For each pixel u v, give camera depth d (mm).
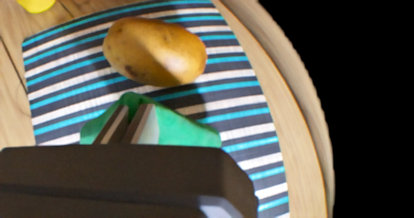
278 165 218
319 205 183
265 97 223
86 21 305
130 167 80
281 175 216
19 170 99
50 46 324
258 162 230
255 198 71
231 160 73
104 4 298
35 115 330
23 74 342
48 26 329
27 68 336
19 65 345
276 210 219
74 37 311
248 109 232
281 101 212
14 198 92
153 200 70
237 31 227
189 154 76
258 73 223
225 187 63
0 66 358
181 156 77
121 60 232
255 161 232
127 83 287
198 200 64
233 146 242
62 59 317
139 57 214
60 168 91
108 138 117
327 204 193
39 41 331
